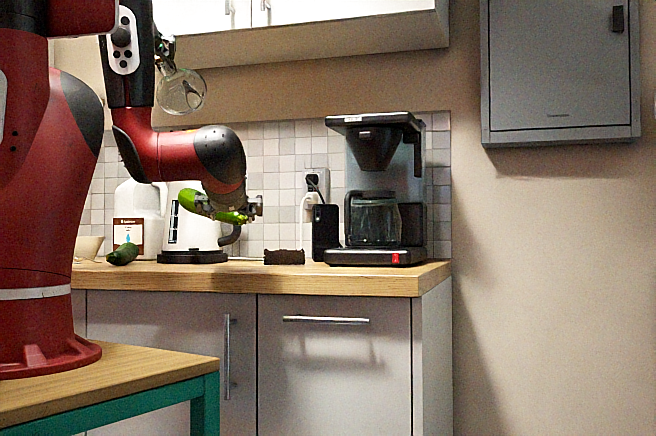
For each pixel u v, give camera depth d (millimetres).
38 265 725
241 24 1573
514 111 1591
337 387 1219
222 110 1938
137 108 1048
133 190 1781
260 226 1890
